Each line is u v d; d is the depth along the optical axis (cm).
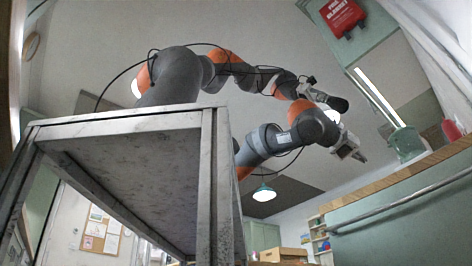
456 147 56.5
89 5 160.7
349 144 83.4
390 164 374.5
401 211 63.5
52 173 266.1
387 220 65.9
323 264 402.6
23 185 34.5
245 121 278.1
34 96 225.3
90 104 235.4
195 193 64.1
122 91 232.7
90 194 55.1
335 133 82.4
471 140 53.6
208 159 32.6
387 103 121.2
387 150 344.4
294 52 206.5
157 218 80.1
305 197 467.2
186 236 99.5
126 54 199.3
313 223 455.3
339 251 74.4
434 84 97.4
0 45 26.1
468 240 46.4
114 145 39.2
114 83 223.8
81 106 236.7
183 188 61.5
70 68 204.6
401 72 105.0
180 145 46.4
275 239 494.5
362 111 271.3
